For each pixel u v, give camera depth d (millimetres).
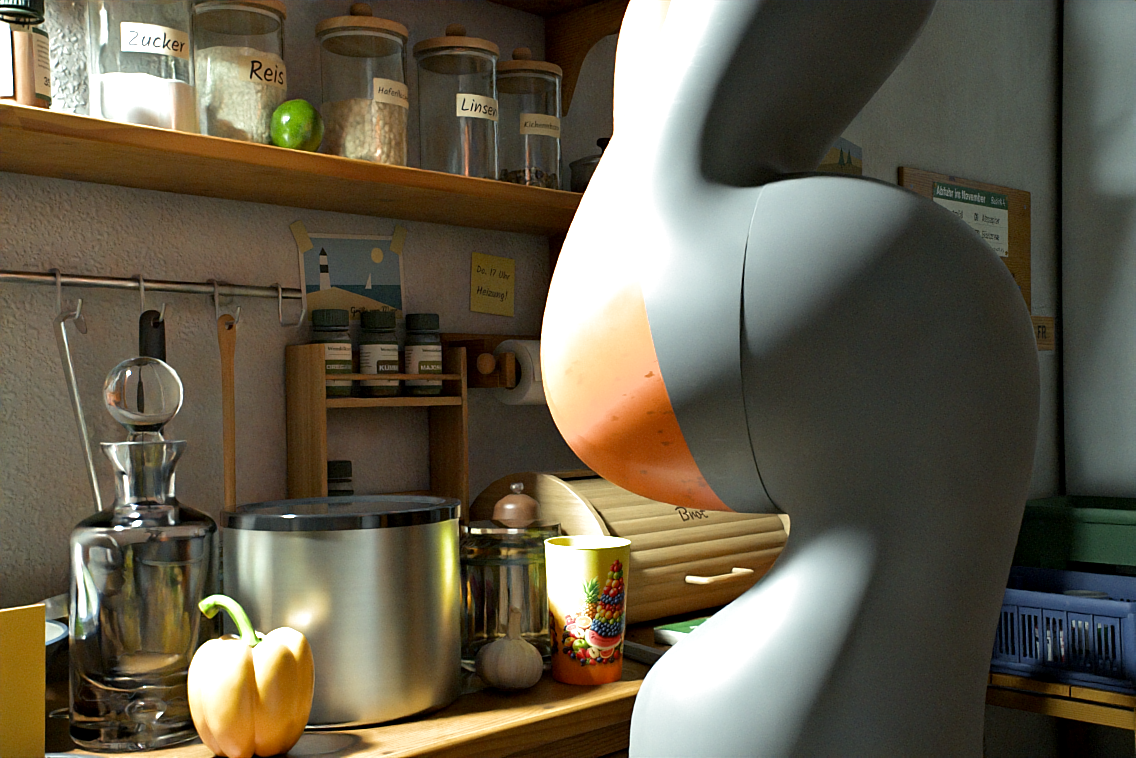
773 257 588
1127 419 2808
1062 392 2930
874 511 578
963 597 587
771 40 635
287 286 1473
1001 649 2520
